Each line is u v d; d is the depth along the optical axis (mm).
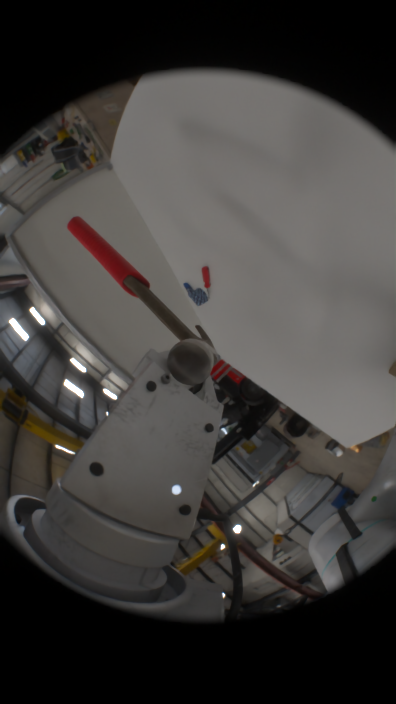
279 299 432
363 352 269
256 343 743
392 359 189
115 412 62
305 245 247
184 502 50
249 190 231
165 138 172
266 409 2857
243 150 144
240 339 860
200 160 216
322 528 76
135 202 572
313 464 4838
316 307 336
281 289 398
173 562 2024
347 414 440
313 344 428
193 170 257
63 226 435
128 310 866
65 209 389
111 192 486
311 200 159
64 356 7971
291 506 4294
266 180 185
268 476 8875
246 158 160
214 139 142
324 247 214
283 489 7581
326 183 110
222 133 119
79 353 8891
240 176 210
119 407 65
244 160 167
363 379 303
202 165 229
